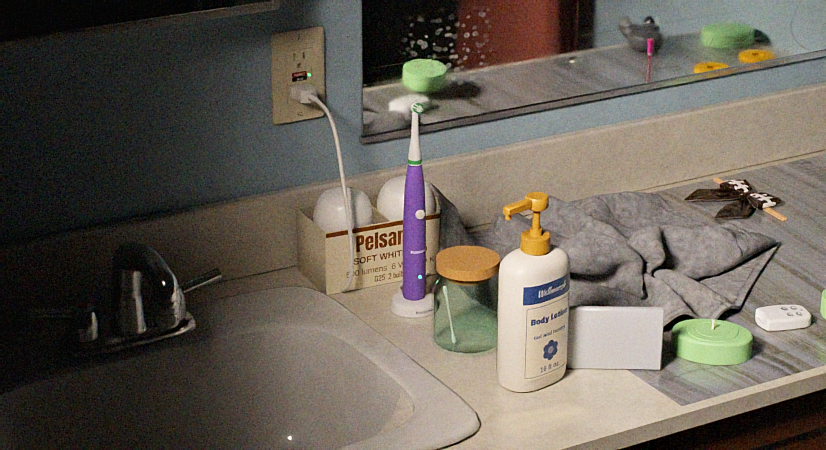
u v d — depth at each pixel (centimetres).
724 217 251.8
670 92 260.8
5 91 212.0
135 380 212.2
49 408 207.5
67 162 218.7
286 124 231.7
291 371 220.3
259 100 228.7
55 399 207.7
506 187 249.5
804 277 235.2
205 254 229.8
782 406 212.9
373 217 231.0
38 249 218.4
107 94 218.4
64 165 218.6
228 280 232.8
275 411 221.1
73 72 215.3
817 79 273.9
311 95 227.3
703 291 224.7
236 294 229.4
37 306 220.7
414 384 205.5
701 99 264.1
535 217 201.8
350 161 238.2
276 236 234.1
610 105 256.3
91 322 210.5
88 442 211.1
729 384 208.6
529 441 196.6
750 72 267.0
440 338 218.7
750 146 269.1
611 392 206.8
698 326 215.6
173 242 227.0
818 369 212.2
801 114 272.0
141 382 212.7
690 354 213.5
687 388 207.7
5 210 216.8
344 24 231.1
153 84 220.9
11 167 215.4
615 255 226.3
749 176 266.9
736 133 266.9
